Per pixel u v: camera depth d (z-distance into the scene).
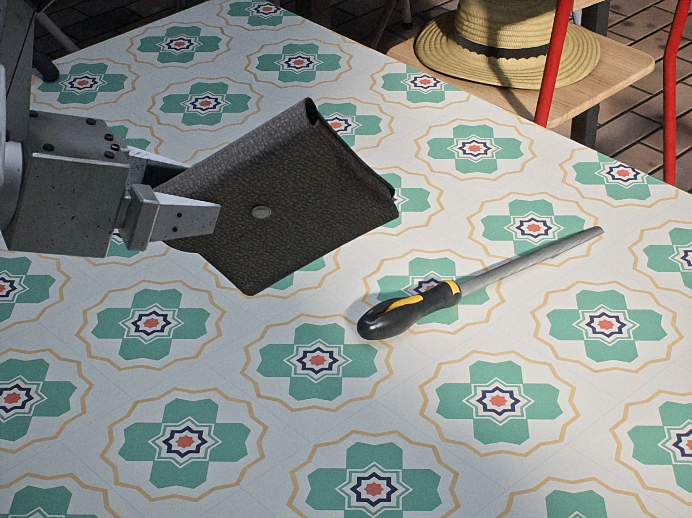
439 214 1.406
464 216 1.402
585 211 1.405
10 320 1.269
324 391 1.176
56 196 0.707
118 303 1.288
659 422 1.134
